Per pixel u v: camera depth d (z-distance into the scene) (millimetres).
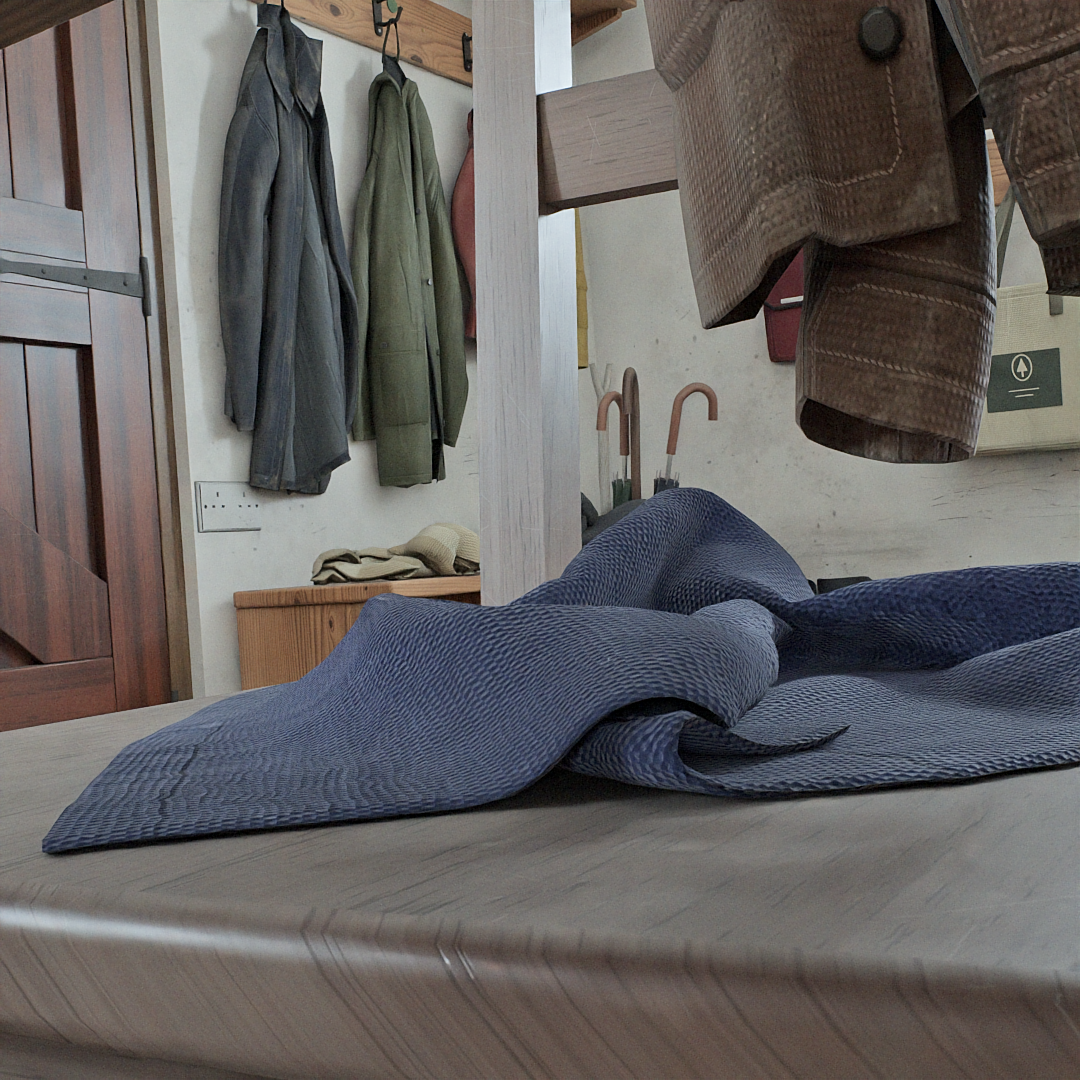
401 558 2368
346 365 2702
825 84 508
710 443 3352
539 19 645
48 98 2278
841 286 524
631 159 622
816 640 398
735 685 251
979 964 132
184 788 259
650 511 418
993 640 361
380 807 227
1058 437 2791
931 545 3057
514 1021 151
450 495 3002
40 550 2189
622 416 3189
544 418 626
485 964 154
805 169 492
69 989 187
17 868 209
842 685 317
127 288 2355
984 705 290
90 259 2299
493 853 196
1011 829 187
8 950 193
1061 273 517
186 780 268
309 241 2546
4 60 2216
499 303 640
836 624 382
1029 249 2917
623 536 400
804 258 573
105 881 196
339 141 2777
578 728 230
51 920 190
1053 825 188
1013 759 229
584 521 2931
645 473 3456
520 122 641
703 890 167
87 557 2287
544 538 619
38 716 2166
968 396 513
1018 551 2952
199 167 2468
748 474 3298
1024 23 471
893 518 3103
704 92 539
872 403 516
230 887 186
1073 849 174
